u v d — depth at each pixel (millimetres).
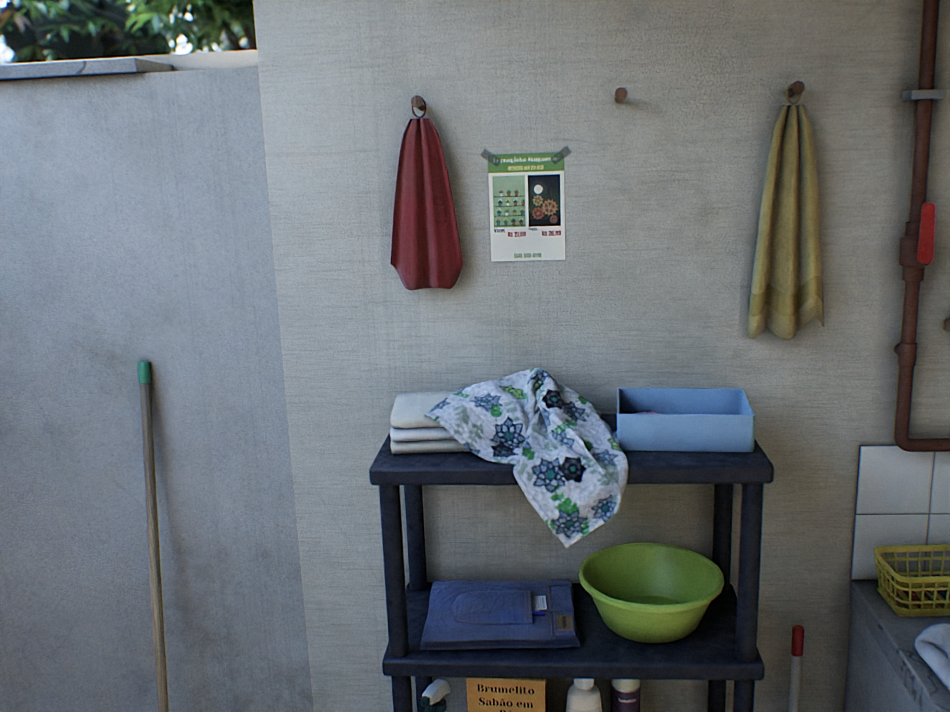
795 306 1783
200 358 1948
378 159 1821
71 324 1954
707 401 1787
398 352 1910
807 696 2017
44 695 2180
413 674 1704
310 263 1881
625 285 1839
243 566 2055
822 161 1753
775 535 1936
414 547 1941
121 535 2062
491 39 1751
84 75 1824
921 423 1855
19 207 1904
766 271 1761
